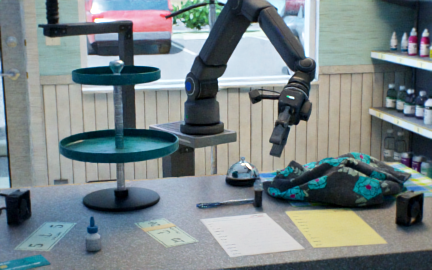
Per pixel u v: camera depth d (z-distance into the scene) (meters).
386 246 1.289
